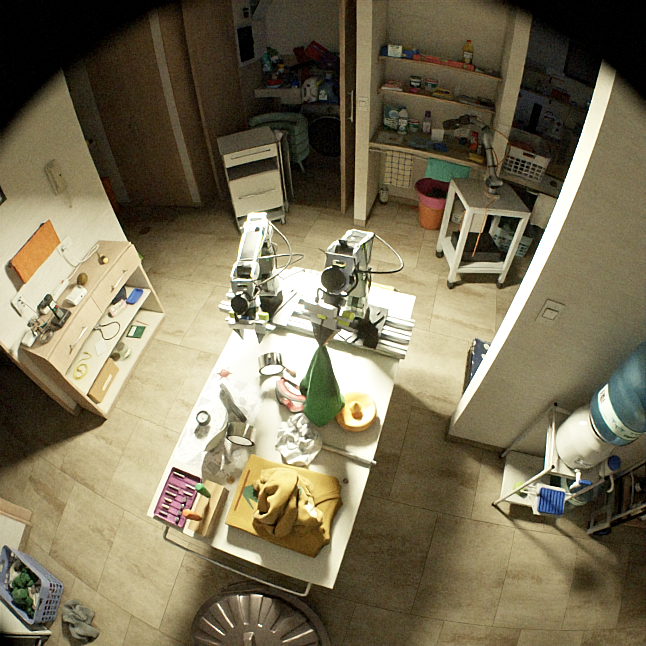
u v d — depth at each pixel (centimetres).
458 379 237.4
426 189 300.8
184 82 225.8
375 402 145.3
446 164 239.9
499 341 139.6
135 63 192.2
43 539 178.9
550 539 182.5
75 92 213.8
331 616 168.2
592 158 62.4
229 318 135.9
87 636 147.4
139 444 216.5
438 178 251.7
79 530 185.3
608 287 92.4
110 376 225.3
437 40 181.0
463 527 190.6
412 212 328.3
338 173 367.5
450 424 211.6
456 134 247.5
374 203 329.6
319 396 125.3
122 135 267.6
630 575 162.0
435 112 241.4
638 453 162.5
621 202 67.9
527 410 165.3
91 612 156.8
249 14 229.9
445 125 226.5
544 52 235.6
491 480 203.4
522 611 162.4
